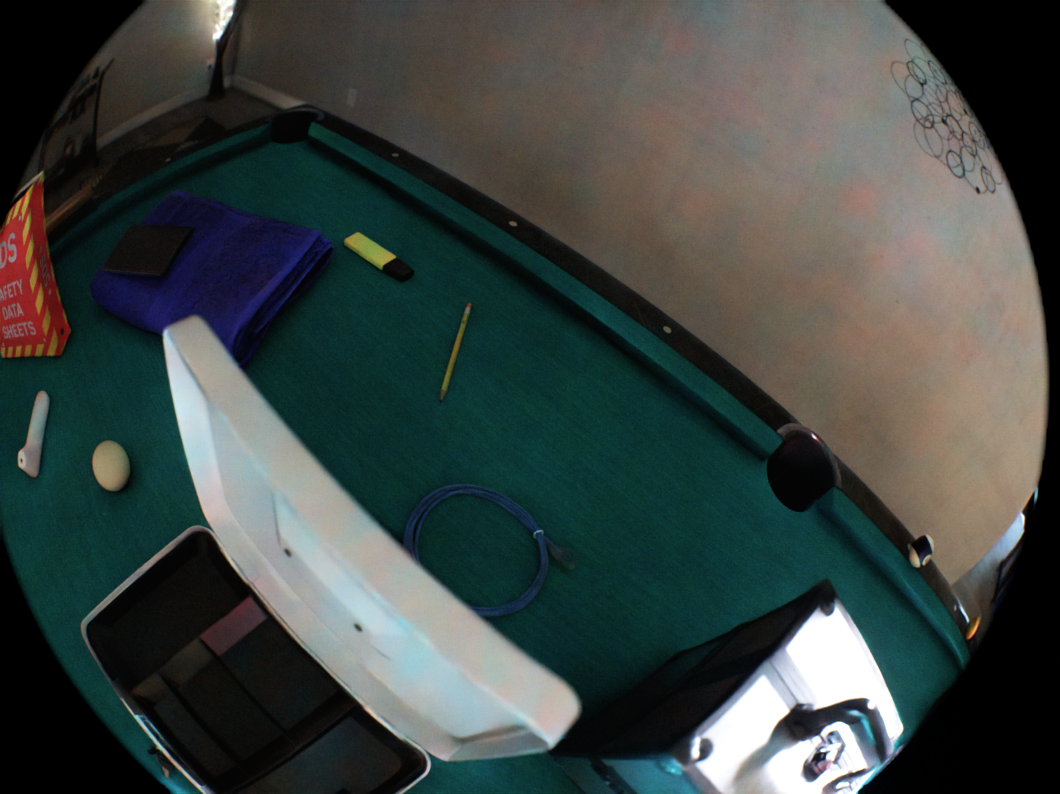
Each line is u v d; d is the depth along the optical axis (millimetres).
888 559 548
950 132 685
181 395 286
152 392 490
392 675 319
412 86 2013
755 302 1618
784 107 1164
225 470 344
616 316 711
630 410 661
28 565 250
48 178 1601
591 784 300
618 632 465
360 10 1882
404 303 684
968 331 1025
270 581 375
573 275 747
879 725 138
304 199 791
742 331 1710
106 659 239
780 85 1124
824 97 1043
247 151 873
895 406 1384
